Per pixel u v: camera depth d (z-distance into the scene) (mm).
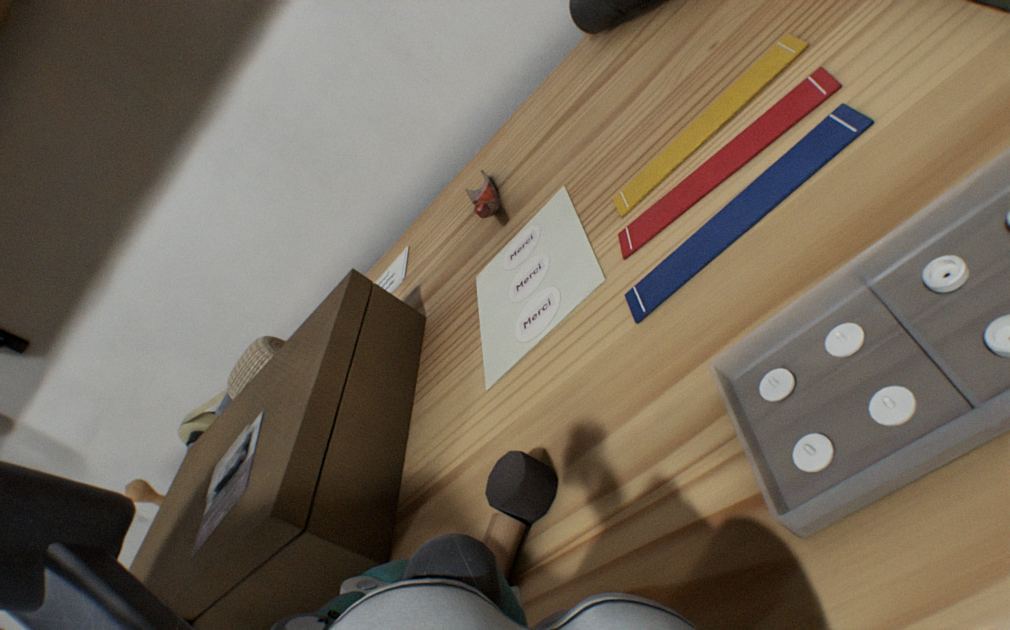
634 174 390
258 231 783
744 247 274
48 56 651
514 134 635
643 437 258
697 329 268
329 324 458
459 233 595
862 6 304
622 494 249
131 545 1161
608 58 545
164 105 686
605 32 592
